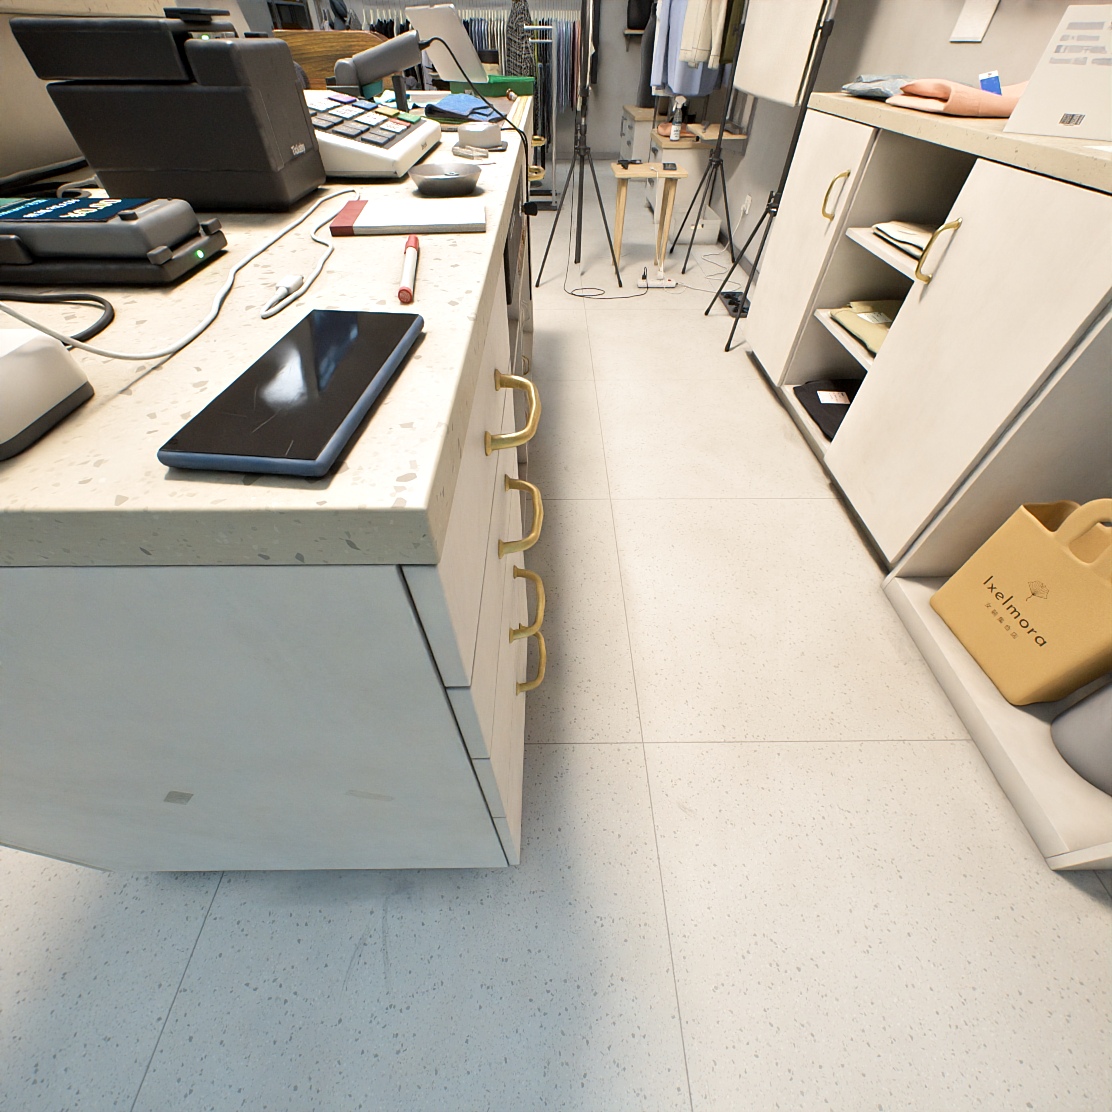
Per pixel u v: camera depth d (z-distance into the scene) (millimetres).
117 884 852
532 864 875
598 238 3555
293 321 322
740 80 2396
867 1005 749
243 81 436
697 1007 747
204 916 822
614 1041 721
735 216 3242
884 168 1367
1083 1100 683
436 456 220
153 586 232
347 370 252
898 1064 706
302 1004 748
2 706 327
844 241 1501
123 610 246
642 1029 730
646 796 953
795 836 907
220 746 385
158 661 285
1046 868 873
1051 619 928
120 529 203
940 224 1470
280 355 264
